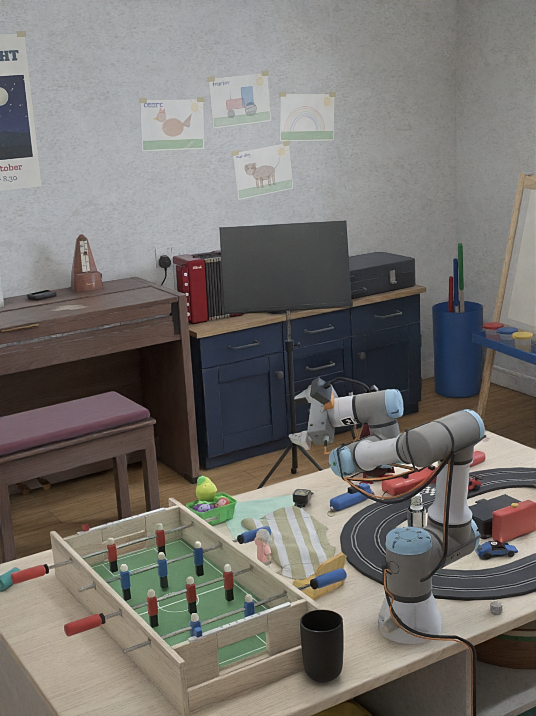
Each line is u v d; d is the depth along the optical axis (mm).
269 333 4418
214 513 2609
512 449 3012
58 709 1909
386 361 4798
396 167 5110
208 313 4362
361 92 4909
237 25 4500
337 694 1913
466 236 5343
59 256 4300
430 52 5070
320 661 1914
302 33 4676
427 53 5062
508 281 4520
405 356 4852
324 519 2626
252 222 4748
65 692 1959
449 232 5377
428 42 5051
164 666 1900
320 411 2257
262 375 4454
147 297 4079
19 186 4149
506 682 2334
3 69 4019
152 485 3681
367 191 5049
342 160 4935
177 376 4220
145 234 4482
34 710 2133
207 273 4317
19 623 2212
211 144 4556
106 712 1892
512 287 4495
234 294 3888
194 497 4158
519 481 2770
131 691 1951
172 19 4339
